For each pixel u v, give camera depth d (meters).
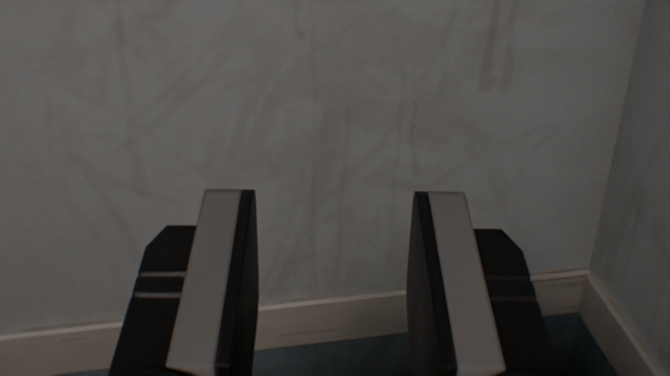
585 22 0.529
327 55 0.508
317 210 0.562
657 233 0.538
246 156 0.532
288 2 0.487
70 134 0.503
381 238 0.584
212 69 0.499
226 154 0.529
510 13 0.516
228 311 0.101
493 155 0.566
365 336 0.618
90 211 0.531
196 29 0.485
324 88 0.518
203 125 0.516
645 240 0.553
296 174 0.545
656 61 0.522
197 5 0.478
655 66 0.524
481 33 0.519
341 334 0.613
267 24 0.491
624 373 0.582
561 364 0.680
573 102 0.557
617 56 0.545
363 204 0.567
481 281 0.106
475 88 0.538
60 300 0.561
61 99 0.491
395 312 0.612
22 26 0.466
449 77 0.530
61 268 0.549
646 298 0.558
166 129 0.513
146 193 0.532
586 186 0.594
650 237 0.546
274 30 0.494
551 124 0.562
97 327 0.571
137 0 0.470
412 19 0.506
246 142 0.527
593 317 0.620
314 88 0.517
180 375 0.091
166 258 0.115
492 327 0.099
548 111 0.557
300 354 0.624
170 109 0.507
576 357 0.667
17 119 0.492
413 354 0.124
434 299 0.103
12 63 0.475
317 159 0.543
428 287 0.107
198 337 0.097
